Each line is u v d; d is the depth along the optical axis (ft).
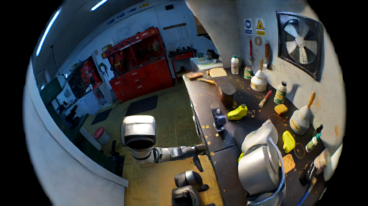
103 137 5.225
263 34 1.355
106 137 5.475
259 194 0.241
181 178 1.419
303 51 0.595
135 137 0.542
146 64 7.449
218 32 2.156
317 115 0.566
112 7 3.685
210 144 1.174
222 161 0.974
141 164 0.987
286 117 1.072
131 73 7.612
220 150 1.088
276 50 1.233
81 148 2.278
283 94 1.145
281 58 1.162
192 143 4.513
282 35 0.874
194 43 8.473
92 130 7.011
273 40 1.179
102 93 9.184
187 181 1.392
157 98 8.237
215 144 1.156
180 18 6.947
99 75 8.560
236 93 1.809
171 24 7.233
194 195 1.043
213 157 1.038
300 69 0.790
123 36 6.966
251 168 0.284
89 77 8.234
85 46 5.959
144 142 0.604
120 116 7.545
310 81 0.644
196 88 2.237
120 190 2.779
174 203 0.884
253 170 0.273
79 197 0.862
